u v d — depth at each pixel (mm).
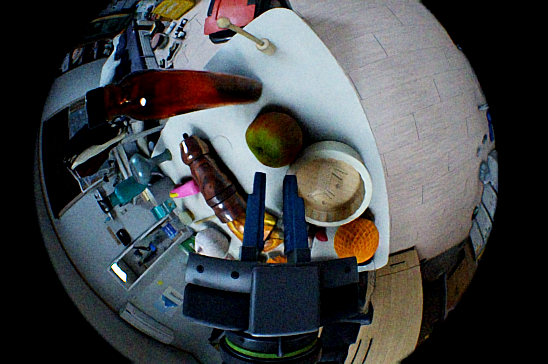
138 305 784
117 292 646
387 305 512
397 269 746
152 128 1286
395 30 269
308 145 206
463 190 346
